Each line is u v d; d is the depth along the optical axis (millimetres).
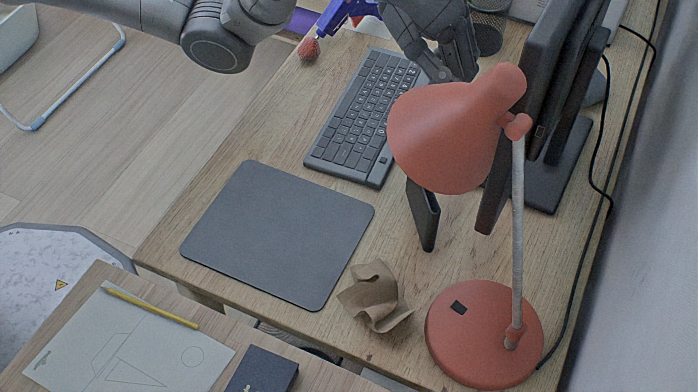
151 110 2109
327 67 1151
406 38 708
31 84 2174
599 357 695
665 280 538
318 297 874
